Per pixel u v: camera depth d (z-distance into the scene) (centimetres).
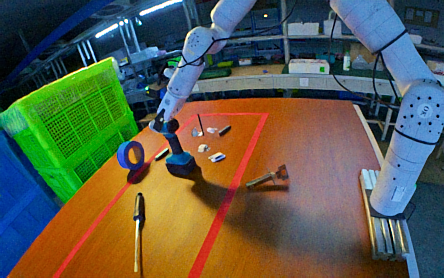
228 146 88.9
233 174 73.8
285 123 97.5
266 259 47.7
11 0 172.0
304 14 458.4
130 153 102.2
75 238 62.3
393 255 38.4
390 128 217.5
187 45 43.9
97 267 52.3
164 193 72.4
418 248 105.1
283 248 49.1
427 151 29.6
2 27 229.2
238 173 73.7
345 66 171.4
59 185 104.6
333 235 48.9
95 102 107.9
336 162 69.7
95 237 61.4
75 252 57.5
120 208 70.4
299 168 70.5
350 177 63.0
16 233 91.4
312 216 54.6
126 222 64.5
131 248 56.1
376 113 217.7
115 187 81.1
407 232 44.2
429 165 157.9
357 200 55.5
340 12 27.6
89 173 107.9
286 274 44.0
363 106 273.9
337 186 61.1
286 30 189.2
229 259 49.4
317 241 48.6
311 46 476.8
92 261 54.1
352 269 41.2
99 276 49.9
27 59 230.7
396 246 38.4
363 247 44.4
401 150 33.6
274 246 50.0
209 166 79.9
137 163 87.4
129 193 76.1
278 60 244.6
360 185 59.5
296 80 178.2
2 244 80.6
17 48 386.9
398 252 37.2
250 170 73.9
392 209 42.5
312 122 94.9
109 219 66.9
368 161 67.3
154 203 69.3
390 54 27.7
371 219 46.5
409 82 29.7
